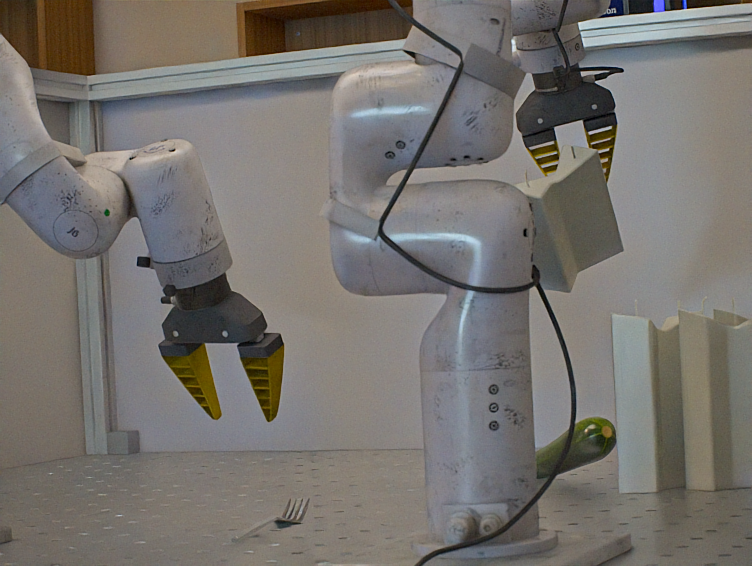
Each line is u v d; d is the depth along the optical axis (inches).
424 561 58.06
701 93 103.27
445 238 60.83
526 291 61.71
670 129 104.04
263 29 151.21
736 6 100.77
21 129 67.94
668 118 104.08
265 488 92.22
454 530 58.98
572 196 84.08
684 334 81.34
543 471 88.25
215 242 71.19
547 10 78.10
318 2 145.96
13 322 112.01
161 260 71.07
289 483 94.13
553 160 84.64
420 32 62.48
